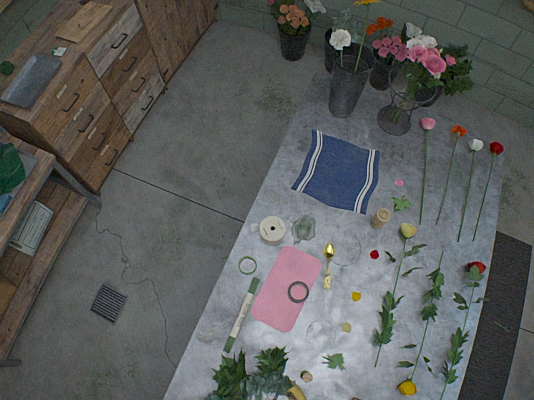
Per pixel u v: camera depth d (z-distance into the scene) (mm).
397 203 1266
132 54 2031
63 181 2147
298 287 1177
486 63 2211
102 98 1937
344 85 1237
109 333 1968
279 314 1144
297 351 1102
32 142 1798
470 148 1363
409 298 1156
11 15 1577
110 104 2031
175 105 2581
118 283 2085
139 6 1893
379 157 1364
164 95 2622
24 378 1845
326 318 1140
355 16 2388
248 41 2824
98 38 1693
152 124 2521
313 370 1077
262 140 2449
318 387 1056
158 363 1905
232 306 1161
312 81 1514
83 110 1822
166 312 2018
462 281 1171
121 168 2388
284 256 1219
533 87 2163
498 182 1317
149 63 2241
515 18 1813
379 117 1430
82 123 1855
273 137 2457
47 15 1779
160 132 2492
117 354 1921
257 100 2582
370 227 1257
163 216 2248
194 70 2711
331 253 1222
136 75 2161
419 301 1151
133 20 1899
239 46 2803
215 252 2155
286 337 1120
